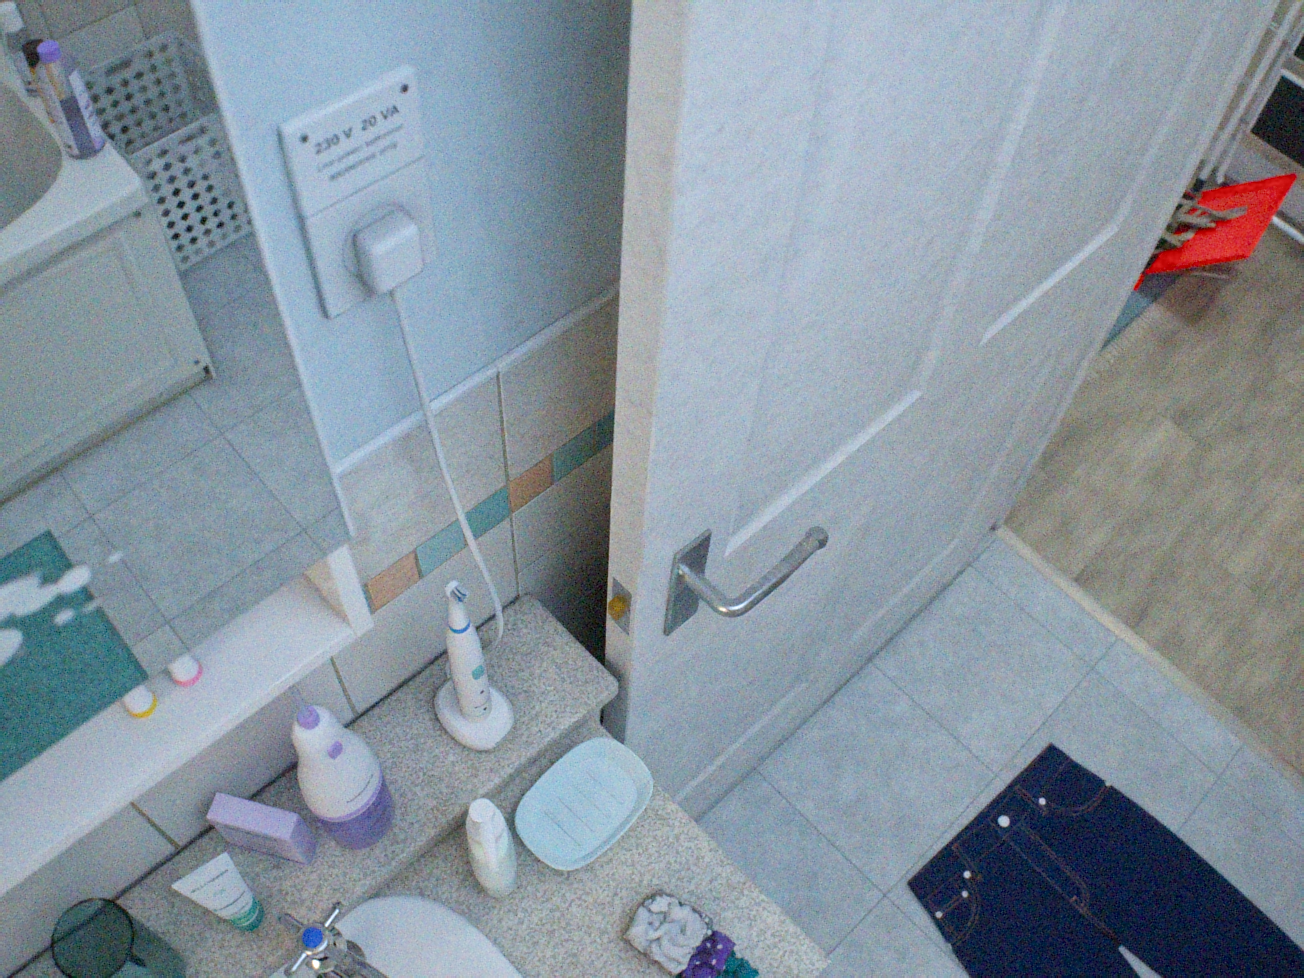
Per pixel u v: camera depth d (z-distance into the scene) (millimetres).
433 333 786
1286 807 1941
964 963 1763
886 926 1802
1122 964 1768
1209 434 2429
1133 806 1927
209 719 648
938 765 1967
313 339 702
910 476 1390
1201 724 2031
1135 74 1031
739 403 851
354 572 647
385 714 1069
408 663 1071
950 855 1865
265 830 914
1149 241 1605
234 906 891
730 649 1311
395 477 853
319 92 581
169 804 919
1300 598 2199
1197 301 2665
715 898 1026
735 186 641
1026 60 835
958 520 1832
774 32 568
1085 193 1160
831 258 803
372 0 565
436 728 1064
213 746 911
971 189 914
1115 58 963
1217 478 2361
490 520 1005
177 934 938
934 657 2088
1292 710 2054
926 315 1038
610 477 1125
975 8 711
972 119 823
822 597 1478
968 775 1958
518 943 993
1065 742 2001
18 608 436
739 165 630
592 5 684
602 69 730
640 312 698
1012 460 1834
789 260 769
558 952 990
